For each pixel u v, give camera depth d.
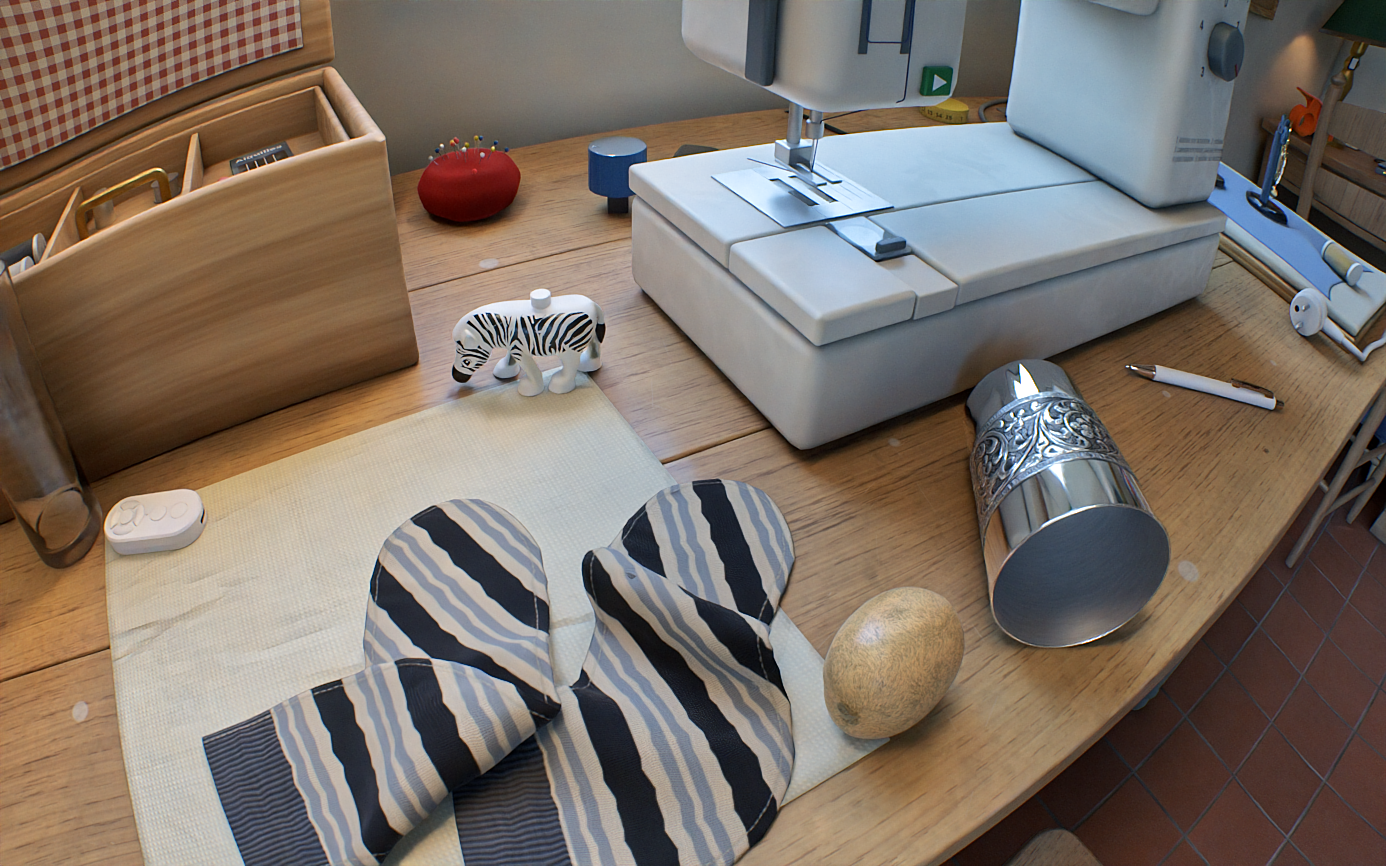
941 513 0.328
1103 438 0.269
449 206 0.504
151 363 0.312
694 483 0.335
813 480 0.342
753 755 0.236
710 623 0.249
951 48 0.285
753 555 0.305
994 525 0.267
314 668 0.258
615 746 0.230
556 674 0.264
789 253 0.336
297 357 0.357
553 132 0.688
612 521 0.320
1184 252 0.432
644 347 0.414
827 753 0.242
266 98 0.422
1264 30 1.162
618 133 0.666
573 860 0.210
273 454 0.344
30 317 0.254
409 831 0.215
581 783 0.228
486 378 0.391
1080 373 0.411
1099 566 0.287
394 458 0.344
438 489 0.330
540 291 0.363
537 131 0.680
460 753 0.218
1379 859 0.758
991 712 0.253
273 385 0.358
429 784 0.211
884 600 0.237
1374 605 1.138
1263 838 0.811
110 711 0.227
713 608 0.252
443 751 0.217
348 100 0.368
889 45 0.271
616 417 0.369
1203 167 0.417
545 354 0.369
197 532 0.299
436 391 0.383
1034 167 0.450
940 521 0.324
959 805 0.226
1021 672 0.265
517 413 0.370
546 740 0.236
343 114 0.376
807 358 0.315
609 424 0.365
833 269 0.327
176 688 0.242
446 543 0.303
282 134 0.437
